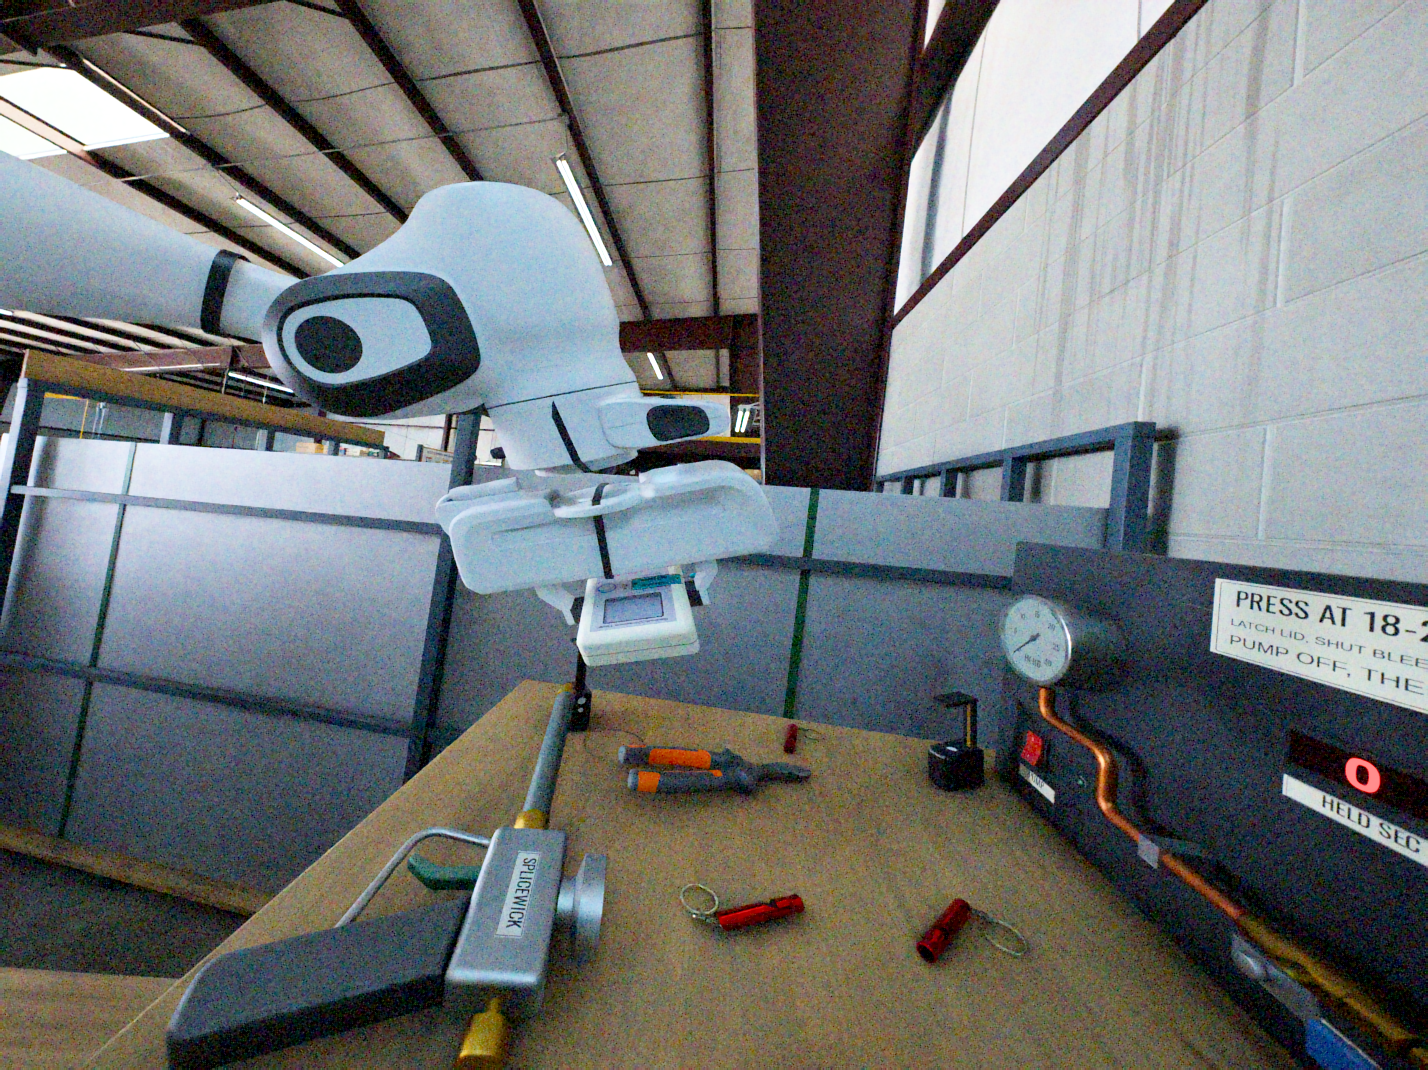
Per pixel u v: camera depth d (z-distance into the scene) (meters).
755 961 0.277
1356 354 0.544
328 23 4.182
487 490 0.293
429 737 0.928
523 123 5.083
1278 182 0.650
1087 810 0.390
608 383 0.243
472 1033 0.207
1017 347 1.215
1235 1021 0.264
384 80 4.743
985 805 0.452
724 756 0.471
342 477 1.040
